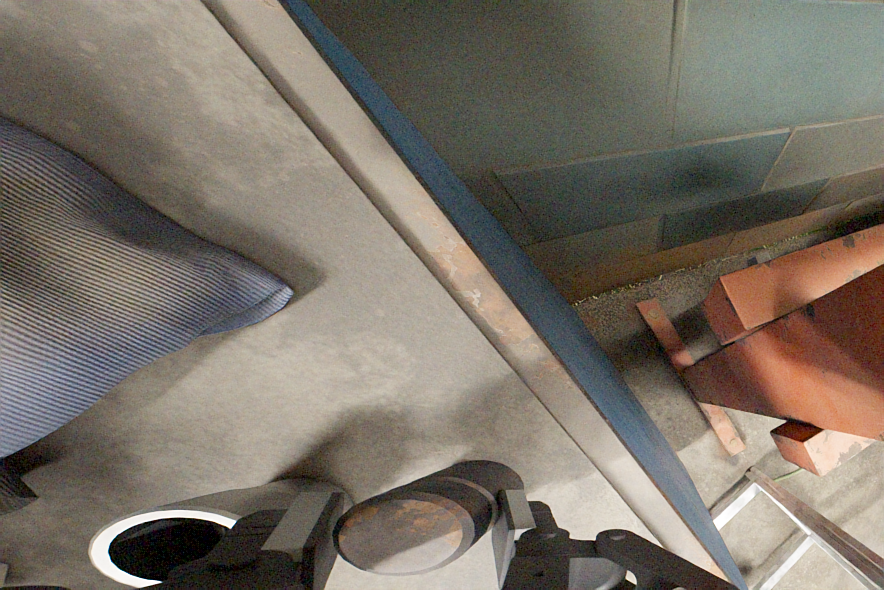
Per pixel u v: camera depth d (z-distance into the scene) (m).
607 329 0.882
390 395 0.124
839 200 0.927
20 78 0.084
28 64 0.084
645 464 0.224
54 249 0.080
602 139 0.371
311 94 0.107
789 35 0.342
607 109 0.336
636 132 0.382
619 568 0.116
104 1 0.087
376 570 0.094
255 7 0.100
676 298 0.954
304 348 0.112
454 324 0.129
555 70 0.279
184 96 0.095
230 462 0.108
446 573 0.140
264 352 0.108
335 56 0.143
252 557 0.069
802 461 0.326
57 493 0.095
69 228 0.081
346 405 0.119
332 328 0.115
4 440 0.081
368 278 0.117
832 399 0.251
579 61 0.280
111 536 0.081
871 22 0.370
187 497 0.105
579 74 0.291
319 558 0.083
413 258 0.121
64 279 0.081
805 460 0.315
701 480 1.075
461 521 0.102
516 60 0.260
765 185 0.650
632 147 0.404
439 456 0.133
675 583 0.103
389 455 0.126
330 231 0.111
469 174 0.345
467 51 0.241
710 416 1.015
